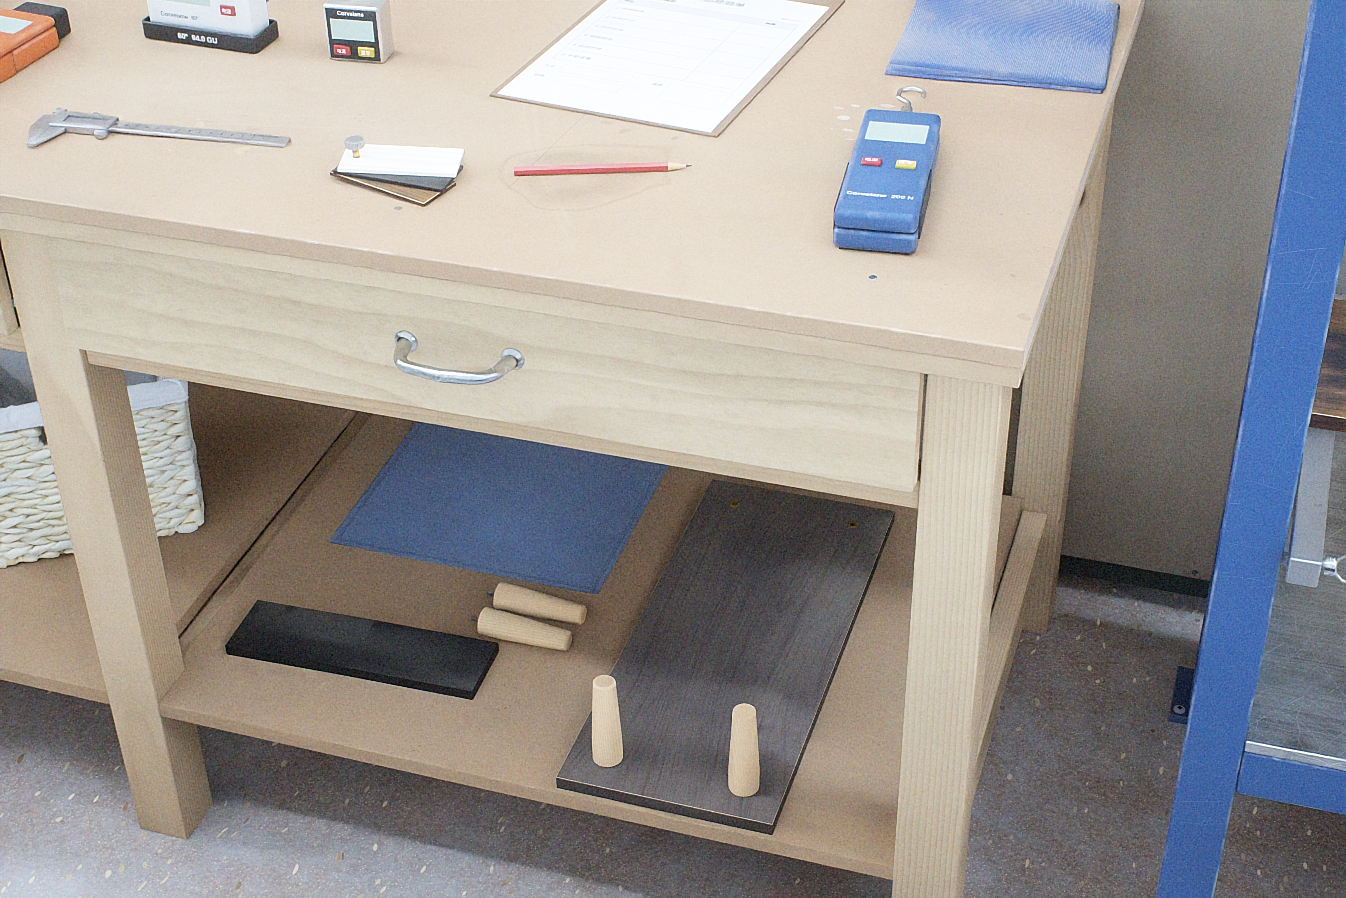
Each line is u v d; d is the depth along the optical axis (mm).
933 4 1947
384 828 2220
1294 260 1450
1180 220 2199
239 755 2317
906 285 1550
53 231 1702
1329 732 1717
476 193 1682
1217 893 2125
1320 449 1695
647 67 1873
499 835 2209
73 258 1758
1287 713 1737
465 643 2147
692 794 1955
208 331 1757
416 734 2051
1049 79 1840
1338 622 1835
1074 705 2367
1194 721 1714
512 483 2402
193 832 2218
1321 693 1757
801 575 2229
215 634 2183
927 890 1895
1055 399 2280
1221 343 2268
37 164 1738
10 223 1712
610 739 1965
